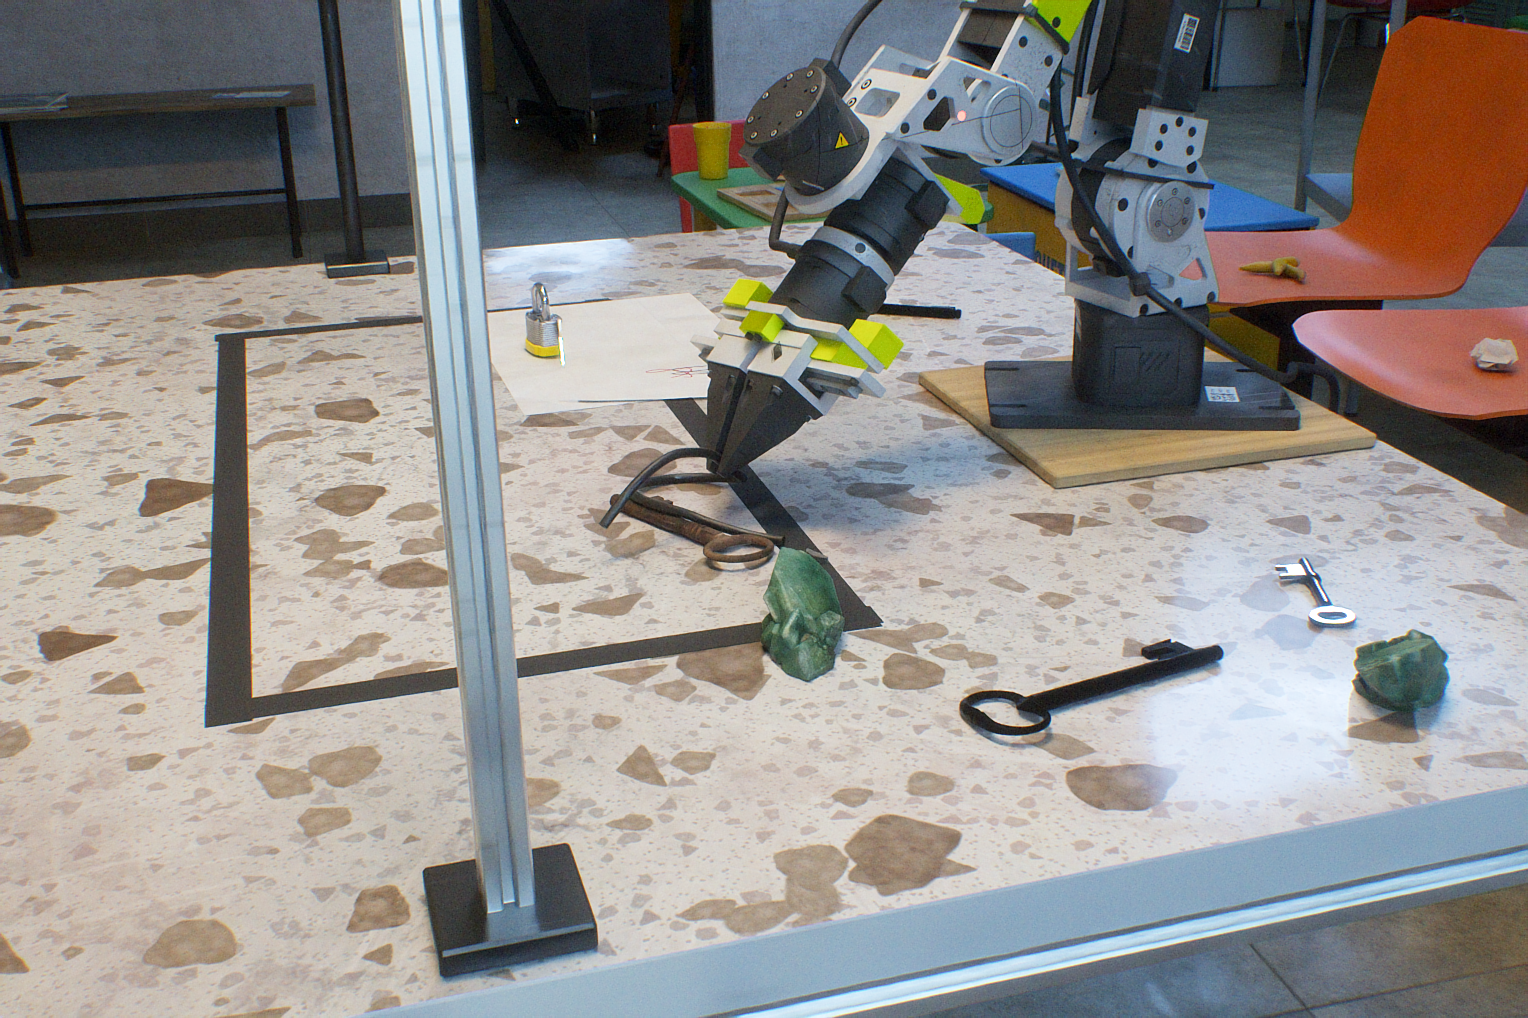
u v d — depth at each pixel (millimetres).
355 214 1635
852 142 991
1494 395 2027
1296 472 1093
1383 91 2793
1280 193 5352
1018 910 677
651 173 5875
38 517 1061
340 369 1347
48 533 1036
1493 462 3073
